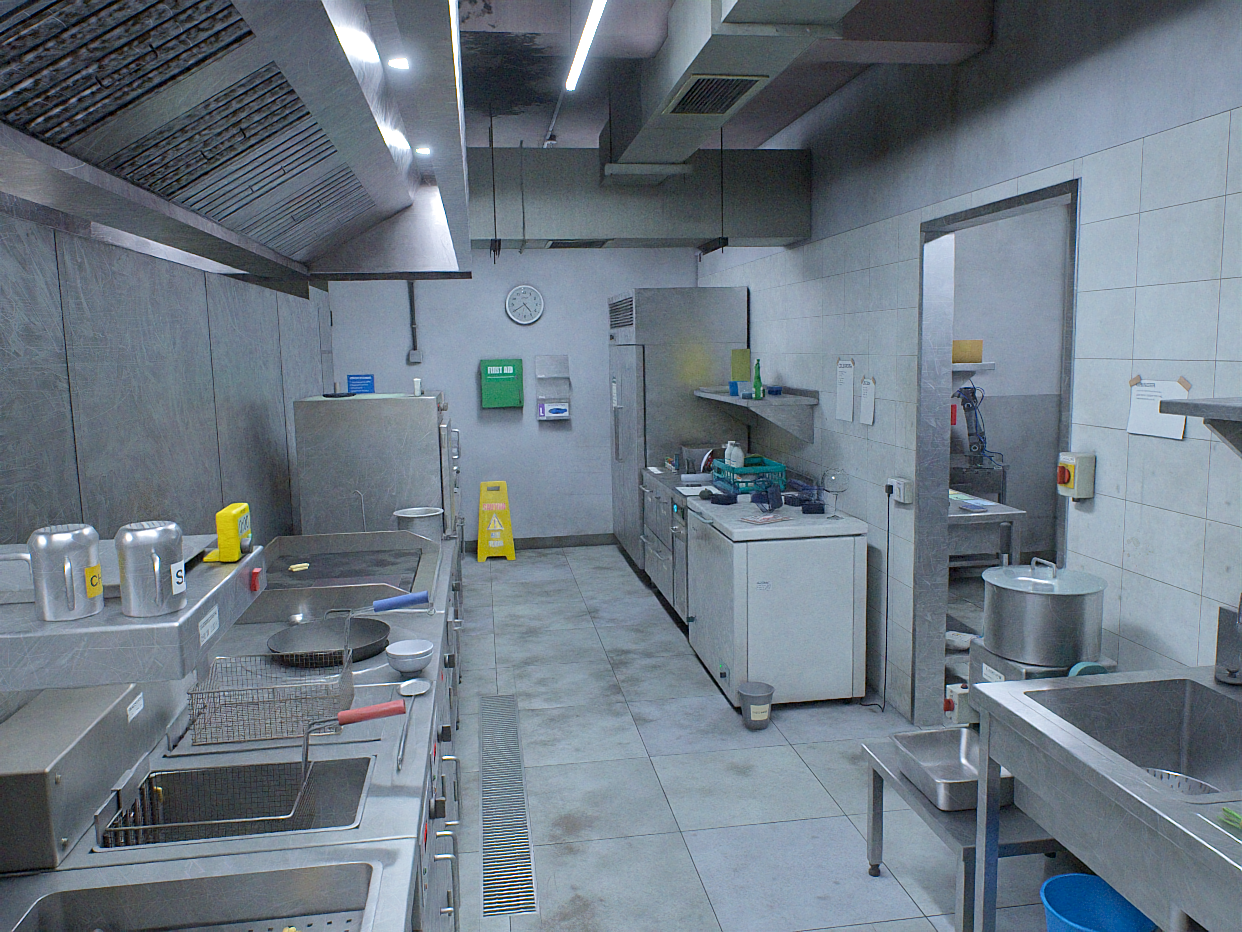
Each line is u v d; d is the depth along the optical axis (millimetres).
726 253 6772
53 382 1959
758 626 4145
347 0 2151
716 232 4985
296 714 2123
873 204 4255
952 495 4571
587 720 4193
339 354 7353
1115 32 2625
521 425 7629
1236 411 1923
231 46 1918
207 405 3057
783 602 4147
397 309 7374
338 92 2531
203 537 1448
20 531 1794
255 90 2210
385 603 2089
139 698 1892
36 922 1413
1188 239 2388
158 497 2561
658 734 4025
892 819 3269
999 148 3224
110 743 1746
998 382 6632
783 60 2769
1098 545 2789
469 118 5017
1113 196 2661
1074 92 2813
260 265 4040
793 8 2337
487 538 7371
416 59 1268
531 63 4068
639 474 6278
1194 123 2353
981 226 6468
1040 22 2965
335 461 3971
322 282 5986
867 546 4482
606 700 4424
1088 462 2780
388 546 3757
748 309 6281
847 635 4212
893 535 4191
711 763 3736
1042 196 2979
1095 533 2801
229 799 1872
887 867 2975
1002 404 6656
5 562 1306
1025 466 6742
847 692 4247
